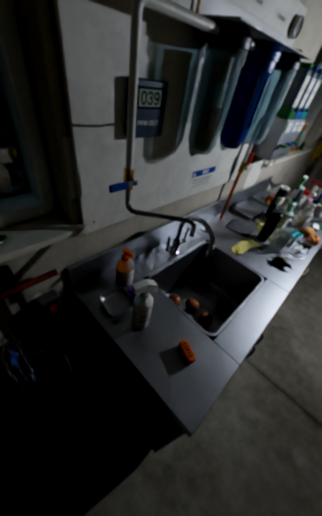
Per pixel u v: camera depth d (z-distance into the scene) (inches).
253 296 39.30
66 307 36.27
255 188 70.04
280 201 58.37
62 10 15.27
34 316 32.04
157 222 41.20
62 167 22.40
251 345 31.91
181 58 24.08
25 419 39.38
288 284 43.25
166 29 21.11
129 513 40.79
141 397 32.90
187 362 28.10
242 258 47.17
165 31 21.15
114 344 29.67
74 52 17.09
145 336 30.32
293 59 31.64
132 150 22.29
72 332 42.17
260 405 58.10
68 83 17.97
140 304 26.97
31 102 20.39
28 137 21.81
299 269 47.50
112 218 30.88
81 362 53.13
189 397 25.56
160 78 23.66
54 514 39.32
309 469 49.81
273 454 50.79
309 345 74.46
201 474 46.31
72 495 41.31
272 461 49.81
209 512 42.49
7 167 137.25
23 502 39.77
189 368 28.04
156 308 34.06
